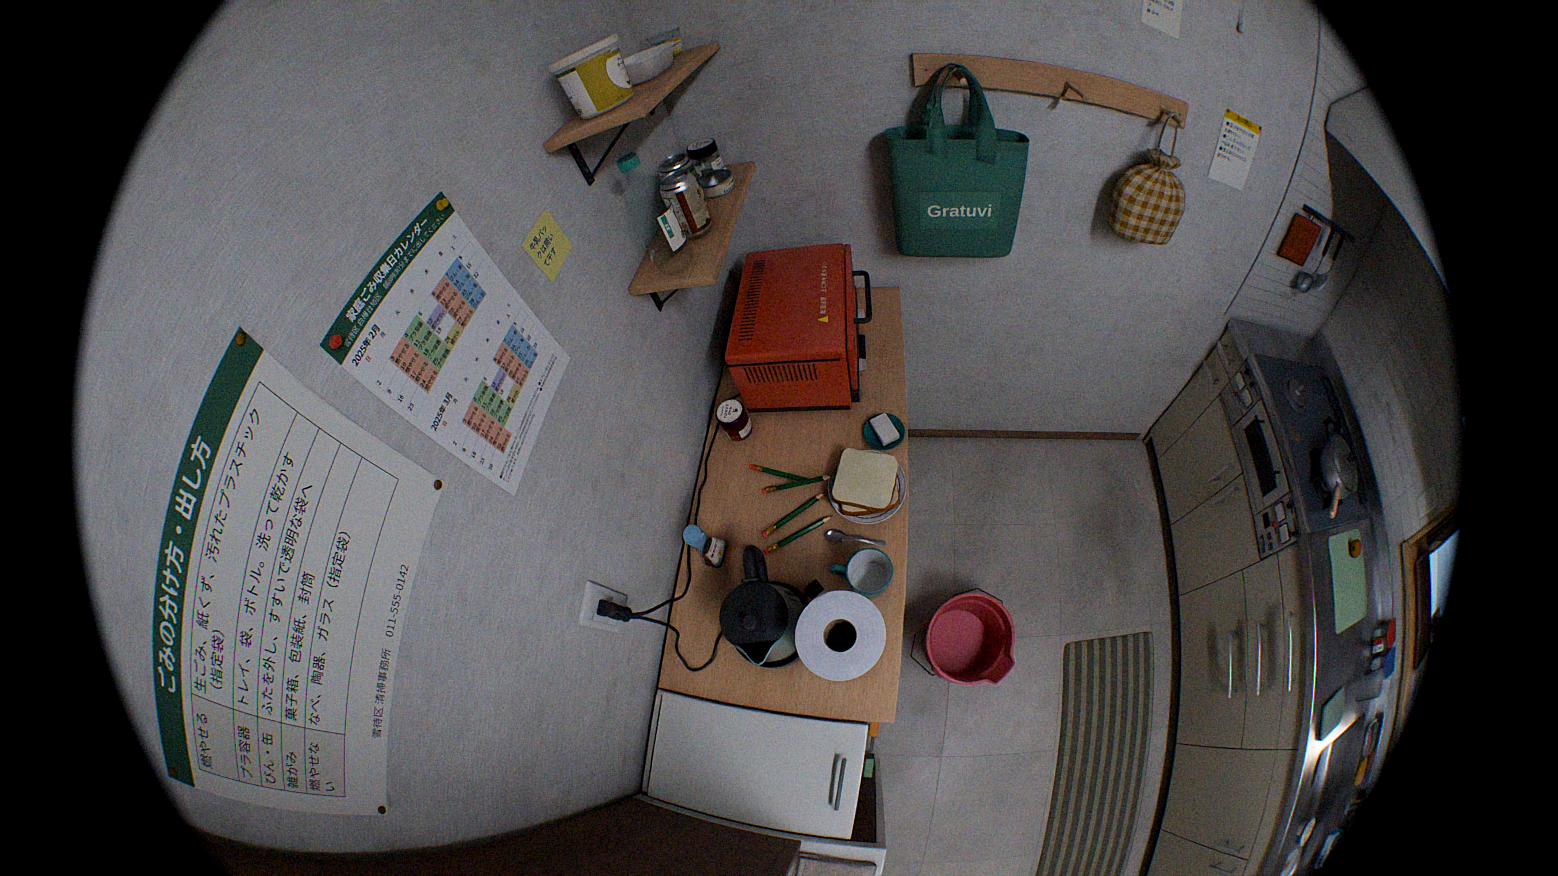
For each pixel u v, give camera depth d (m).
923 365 1.417
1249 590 0.686
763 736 0.662
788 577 0.818
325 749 0.162
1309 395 0.584
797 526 0.865
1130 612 1.220
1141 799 0.809
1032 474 1.612
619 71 0.399
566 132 0.436
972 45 0.526
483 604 0.405
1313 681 0.277
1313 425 0.546
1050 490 1.558
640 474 0.763
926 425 1.746
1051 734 1.107
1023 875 0.827
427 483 0.343
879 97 0.679
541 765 0.442
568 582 0.560
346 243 0.226
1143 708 1.009
